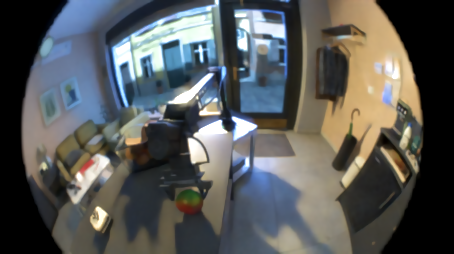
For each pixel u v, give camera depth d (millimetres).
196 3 1134
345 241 345
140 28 1349
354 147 859
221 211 294
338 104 1273
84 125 1353
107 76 1770
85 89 1389
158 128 216
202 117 1841
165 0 1026
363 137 778
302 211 824
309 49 1206
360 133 835
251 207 982
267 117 2023
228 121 984
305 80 1464
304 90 1545
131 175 409
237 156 1264
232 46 1512
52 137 606
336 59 915
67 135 1010
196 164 296
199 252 190
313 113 1699
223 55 1604
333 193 856
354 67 767
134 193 334
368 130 691
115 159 1650
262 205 982
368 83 597
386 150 293
